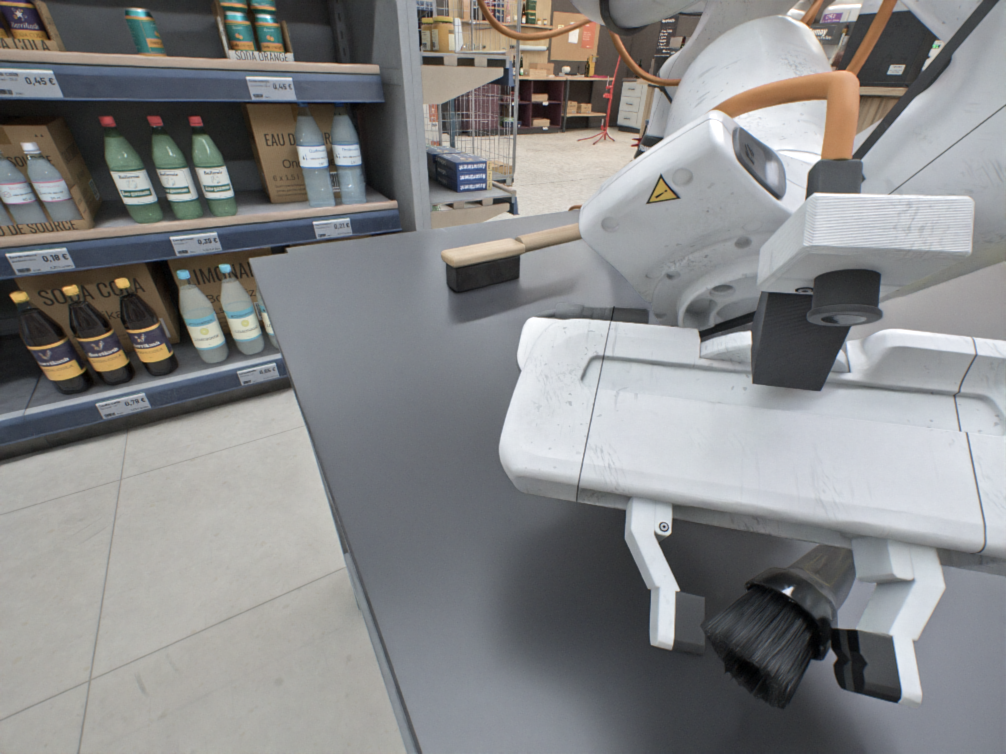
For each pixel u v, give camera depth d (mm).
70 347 1365
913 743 180
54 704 873
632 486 163
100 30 1450
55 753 814
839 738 181
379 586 227
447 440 317
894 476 153
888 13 270
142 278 1535
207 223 1392
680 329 190
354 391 362
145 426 1524
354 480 284
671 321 235
